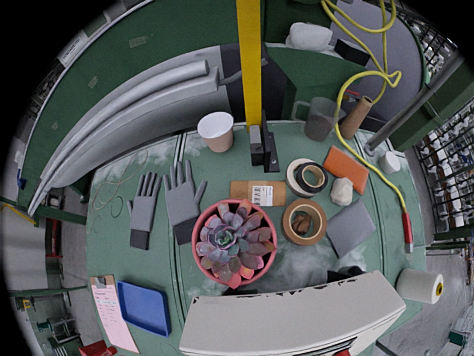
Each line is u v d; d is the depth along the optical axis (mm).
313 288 212
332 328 146
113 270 343
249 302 201
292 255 360
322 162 399
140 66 155
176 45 144
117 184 389
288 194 382
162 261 354
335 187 355
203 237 271
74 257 1188
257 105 265
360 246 363
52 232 1020
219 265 256
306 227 343
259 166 394
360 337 143
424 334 1028
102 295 322
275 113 735
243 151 401
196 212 356
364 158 406
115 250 354
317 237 319
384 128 305
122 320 313
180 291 343
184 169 393
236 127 415
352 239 354
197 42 155
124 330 306
